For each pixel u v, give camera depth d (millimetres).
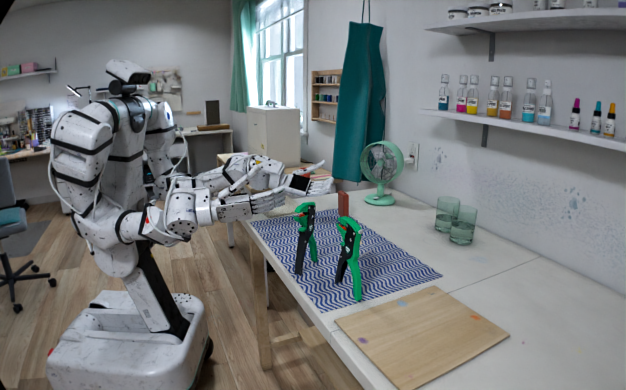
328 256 959
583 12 605
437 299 752
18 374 1284
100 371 1014
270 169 1166
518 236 1037
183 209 818
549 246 938
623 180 718
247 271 2449
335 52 1915
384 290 799
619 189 731
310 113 2320
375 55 1530
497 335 625
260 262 1385
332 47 1937
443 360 571
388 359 579
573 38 771
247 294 2173
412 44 1350
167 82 4067
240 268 2486
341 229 765
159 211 835
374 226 1170
